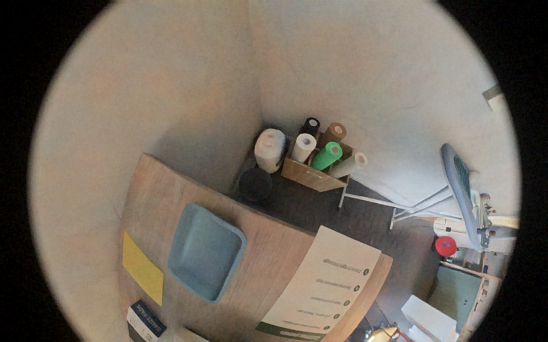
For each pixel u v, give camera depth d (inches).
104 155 2.97
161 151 7.93
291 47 9.46
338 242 4.47
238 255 3.62
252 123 25.41
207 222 4.57
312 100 18.03
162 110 6.16
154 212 4.66
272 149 26.06
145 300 3.40
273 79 16.19
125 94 2.77
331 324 3.53
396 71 5.93
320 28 5.82
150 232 4.44
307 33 6.92
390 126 13.65
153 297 3.51
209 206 4.76
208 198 4.83
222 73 9.71
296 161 22.90
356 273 4.14
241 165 30.53
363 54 6.60
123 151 4.32
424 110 7.01
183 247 4.14
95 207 2.74
